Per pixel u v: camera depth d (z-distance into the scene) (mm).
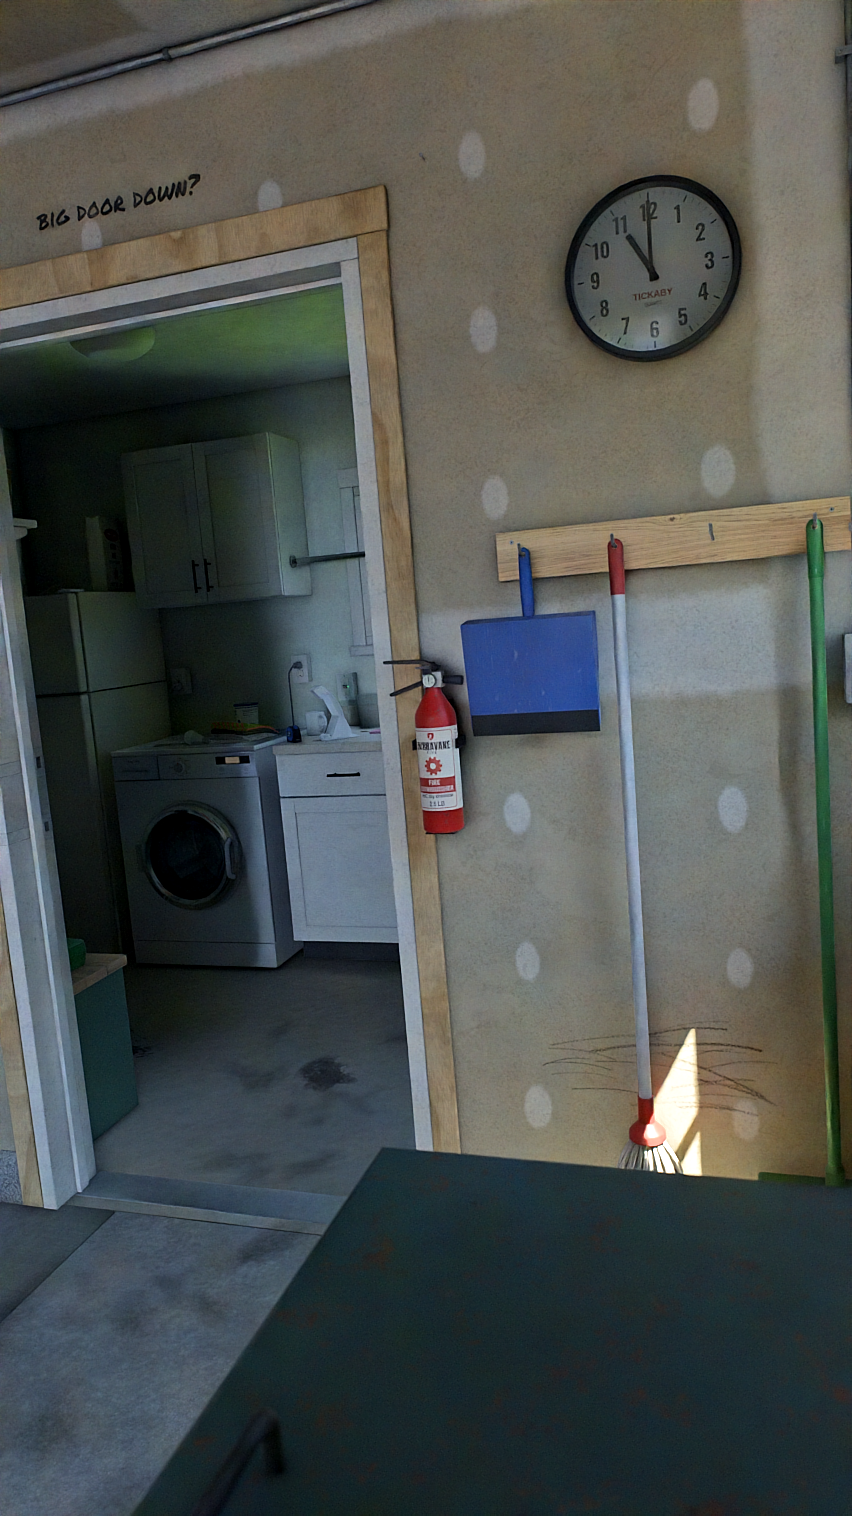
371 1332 687
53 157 2183
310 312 3529
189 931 4354
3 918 2506
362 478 2070
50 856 2615
